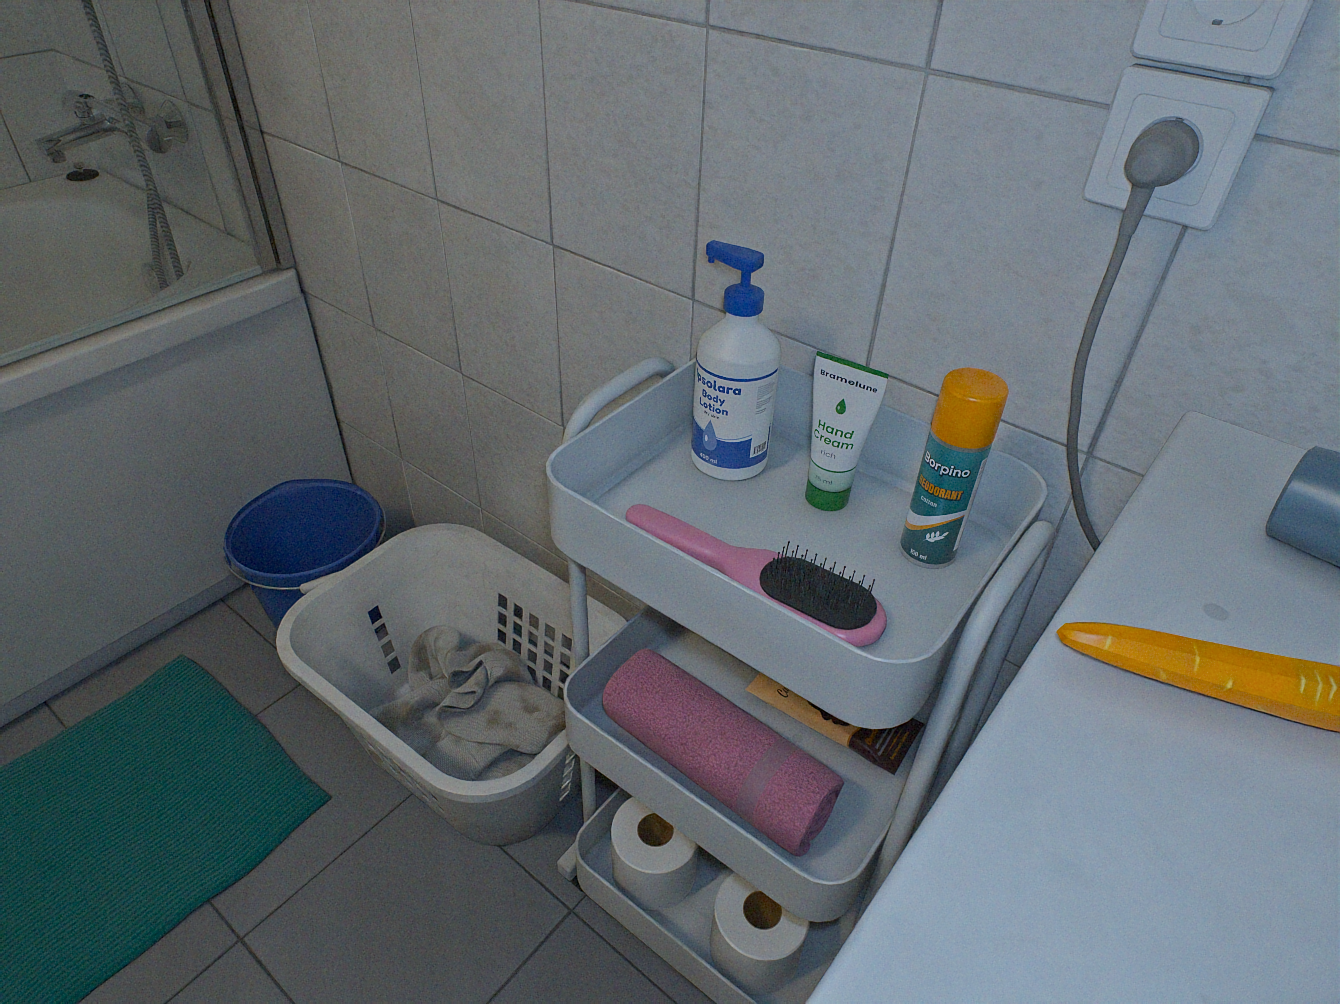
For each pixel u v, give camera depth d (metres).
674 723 0.846
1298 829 0.355
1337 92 0.502
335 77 1.102
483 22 0.896
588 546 0.689
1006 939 0.318
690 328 0.922
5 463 1.187
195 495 1.432
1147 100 0.544
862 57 0.668
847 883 0.735
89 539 1.324
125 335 1.230
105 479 1.304
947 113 0.646
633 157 0.857
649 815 1.074
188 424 1.370
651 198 0.868
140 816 1.255
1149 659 0.392
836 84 0.690
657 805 0.840
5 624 1.279
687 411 0.854
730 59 0.739
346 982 1.094
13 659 1.310
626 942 1.140
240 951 1.120
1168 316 0.617
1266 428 0.612
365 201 1.195
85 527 1.311
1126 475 0.694
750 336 0.720
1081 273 0.641
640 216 0.889
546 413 1.165
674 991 1.095
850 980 0.306
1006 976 0.309
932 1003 0.301
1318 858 0.346
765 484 0.796
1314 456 0.464
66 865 1.197
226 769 1.315
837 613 0.644
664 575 0.643
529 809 1.163
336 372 1.510
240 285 1.356
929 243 0.705
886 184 0.704
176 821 1.250
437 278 1.175
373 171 1.149
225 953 1.120
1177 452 0.556
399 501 1.604
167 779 1.302
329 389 1.562
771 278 0.822
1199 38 0.513
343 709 1.111
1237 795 0.367
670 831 1.078
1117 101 0.555
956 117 0.644
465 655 1.363
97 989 1.081
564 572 1.342
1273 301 0.572
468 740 1.251
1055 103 0.598
